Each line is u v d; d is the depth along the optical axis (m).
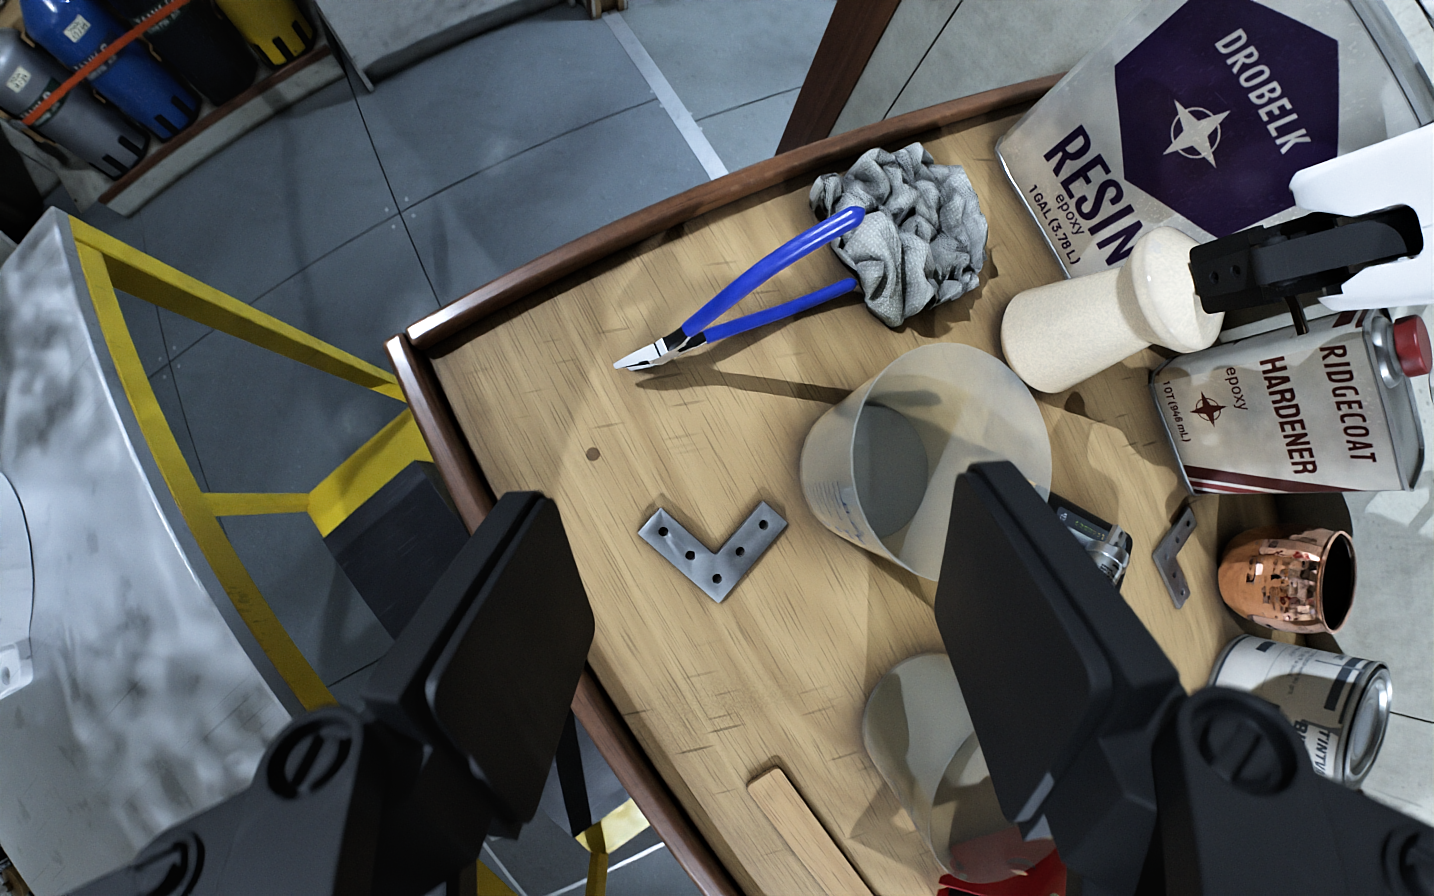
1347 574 0.249
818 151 0.289
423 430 0.249
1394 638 0.251
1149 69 0.194
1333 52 0.110
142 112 0.861
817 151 0.289
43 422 0.197
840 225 0.176
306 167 1.145
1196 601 0.322
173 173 1.052
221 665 0.206
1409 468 0.169
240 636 0.214
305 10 1.077
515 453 0.269
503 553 0.061
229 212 1.106
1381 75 0.096
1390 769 0.255
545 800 0.808
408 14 1.011
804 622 0.281
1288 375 0.220
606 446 0.275
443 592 0.053
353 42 0.992
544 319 0.276
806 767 0.274
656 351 0.256
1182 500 0.326
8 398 0.192
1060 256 0.320
